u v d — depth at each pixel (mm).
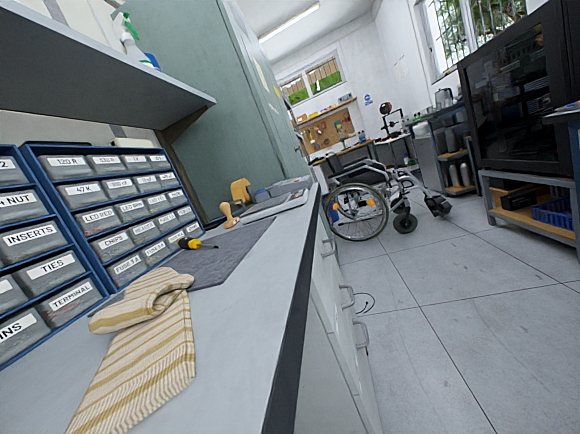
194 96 704
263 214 530
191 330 171
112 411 119
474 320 921
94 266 384
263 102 879
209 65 839
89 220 388
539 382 664
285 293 179
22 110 467
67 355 225
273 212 523
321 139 4452
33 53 353
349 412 462
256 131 873
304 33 3635
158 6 817
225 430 94
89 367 186
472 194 2074
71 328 303
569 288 896
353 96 4131
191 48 835
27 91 423
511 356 753
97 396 135
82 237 371
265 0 2630
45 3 647
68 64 400
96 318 206
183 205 669
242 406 101
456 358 811
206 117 899
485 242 1359
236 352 136
